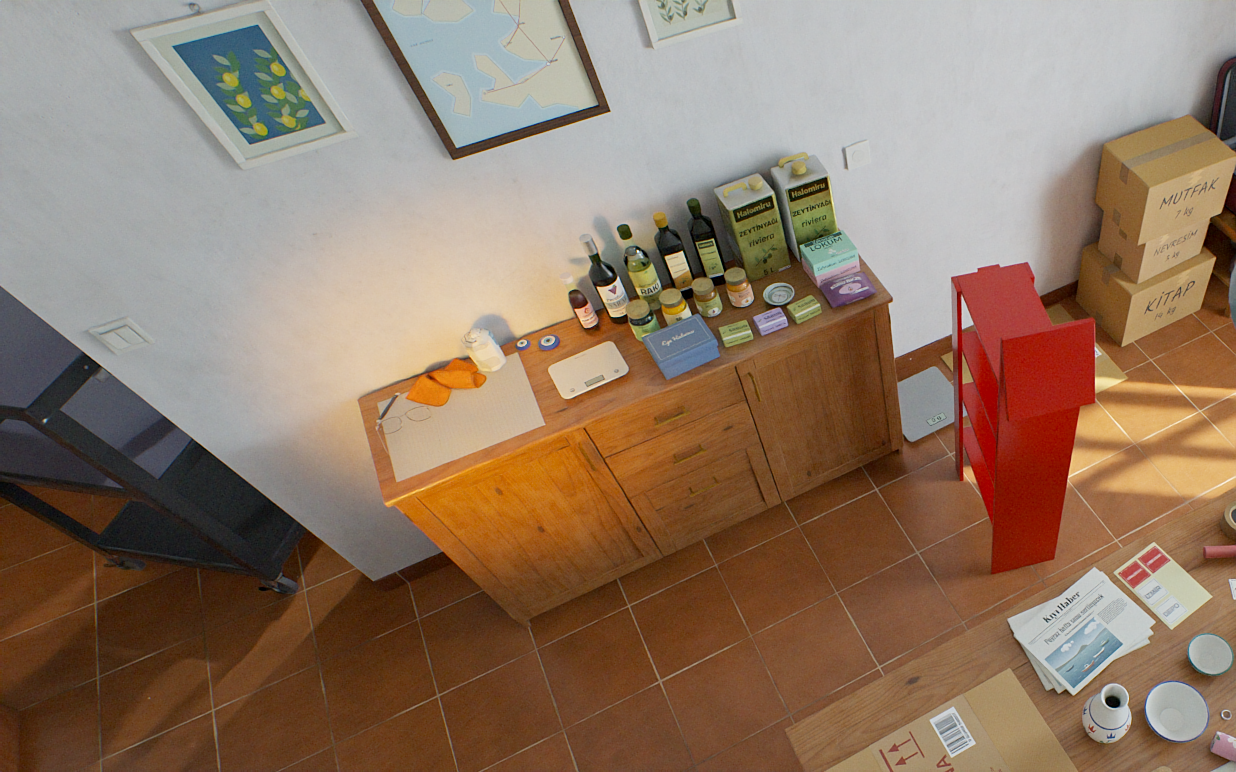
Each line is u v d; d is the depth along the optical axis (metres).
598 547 2.835
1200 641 2.085
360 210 2.101
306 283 2.161
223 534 2.716
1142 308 3.534
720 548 3.145
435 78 1.971
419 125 2.030
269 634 2.972
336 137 1.948
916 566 3.095
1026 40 2.729
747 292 2.588
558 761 2.720
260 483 2.504
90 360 2.281
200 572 3.111
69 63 1.647
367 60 1.885
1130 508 3.223
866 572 3.084
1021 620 2.133
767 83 2.394
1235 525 2.235
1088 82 2.989
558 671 2.887
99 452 2.328
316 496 2.632
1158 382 3.564
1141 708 2.022
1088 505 3.232
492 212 2.268
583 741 2.754
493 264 2.375
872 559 3.113
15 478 2.529
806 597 3.031
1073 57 2.875
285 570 3.112
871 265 3.103
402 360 2.447
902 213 2.996
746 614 2.997
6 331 2.320
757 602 3.022
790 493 3.150
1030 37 2.728
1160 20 2.949
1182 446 3.380
